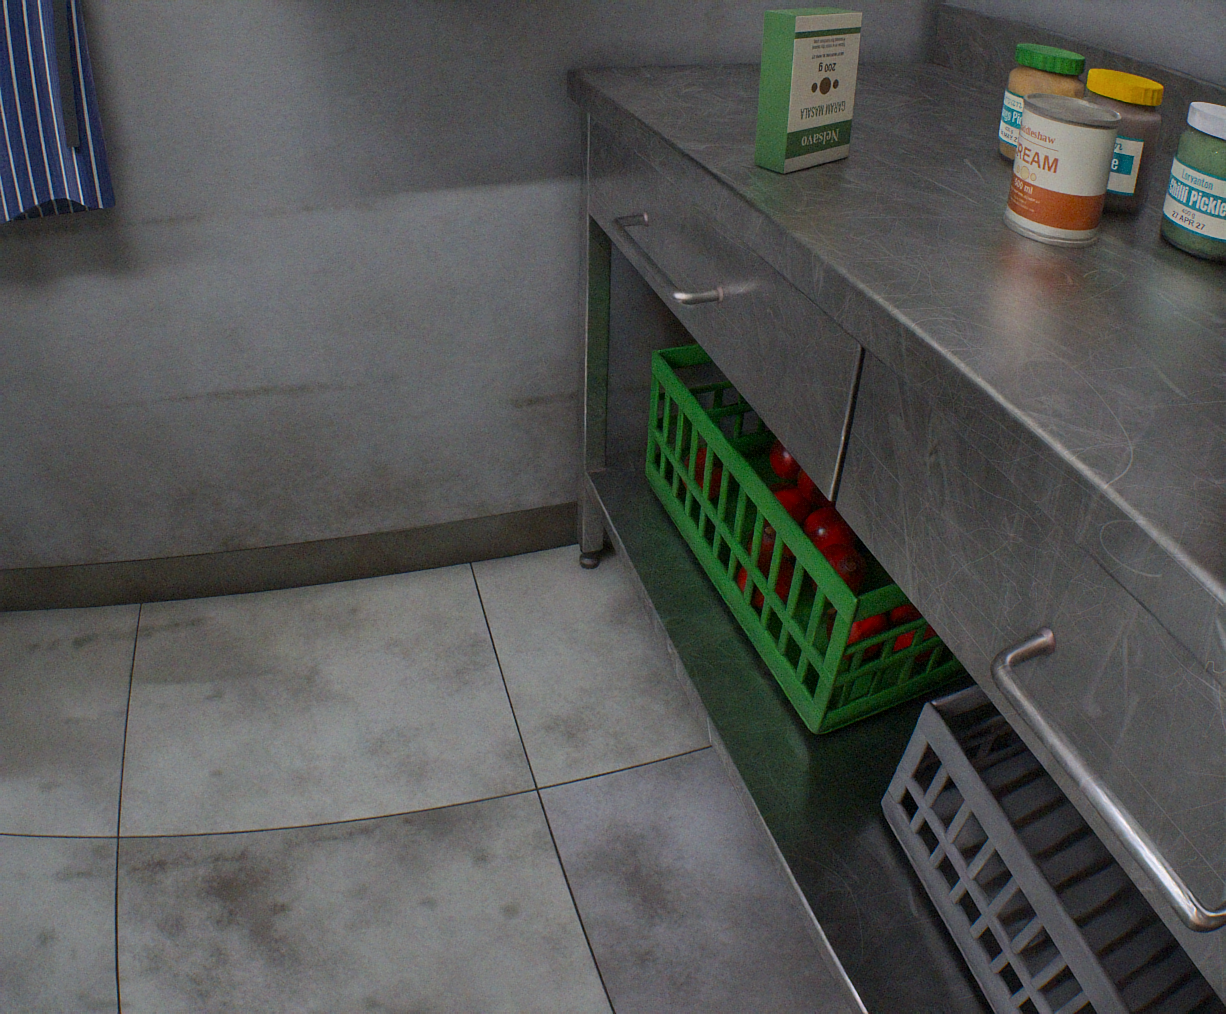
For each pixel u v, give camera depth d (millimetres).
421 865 956
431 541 1459
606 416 1365
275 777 1063
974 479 474
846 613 824
